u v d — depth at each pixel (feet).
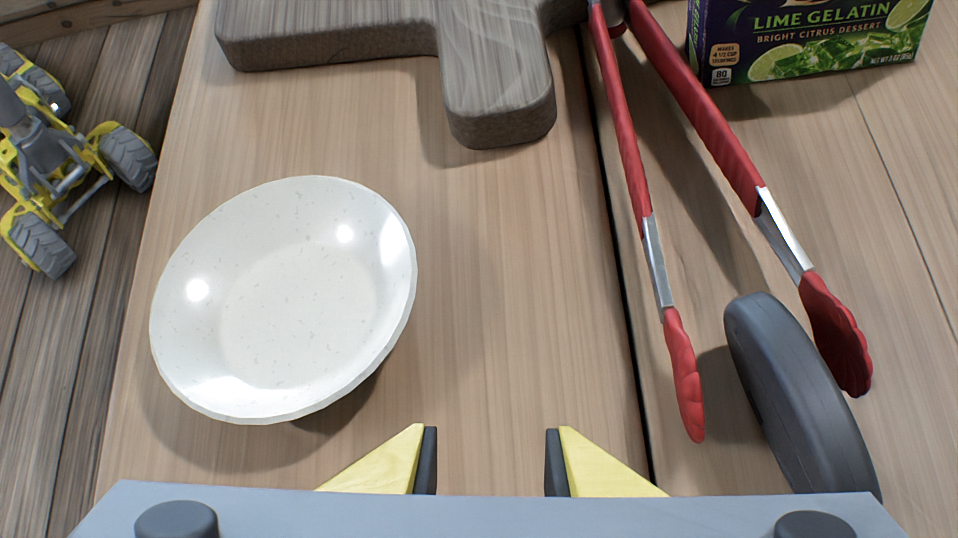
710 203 0.893
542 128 0.958
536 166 0.956
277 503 0.203
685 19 1.055
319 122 1.049
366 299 0.870
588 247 0.886
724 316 0.749
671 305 0.756
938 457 0.705
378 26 1.041
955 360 0.751
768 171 0.905
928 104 0.924
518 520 0.199
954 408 0.726
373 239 0.882
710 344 0.803
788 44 0.921
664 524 0.197
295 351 0.848
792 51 0.930
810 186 0.886
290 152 1.028
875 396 0.747
